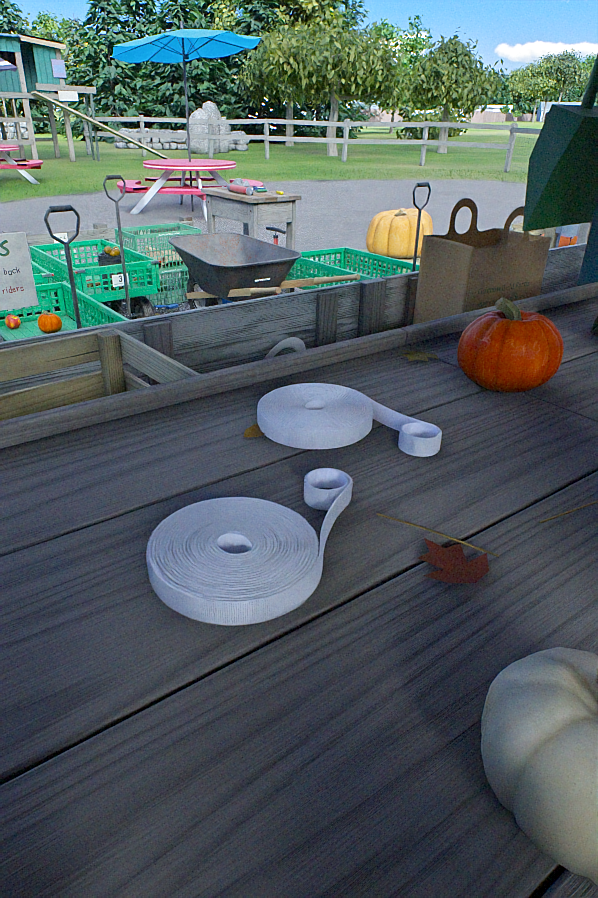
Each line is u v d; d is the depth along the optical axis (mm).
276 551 424
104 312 3214
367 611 402
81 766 304
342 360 805
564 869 283
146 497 517
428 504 514
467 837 277
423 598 414
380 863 267
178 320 1531
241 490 529
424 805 289
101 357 1164
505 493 531
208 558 416
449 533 479
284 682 351
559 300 1054
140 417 652
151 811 285
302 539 437
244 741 317
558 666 282
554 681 274
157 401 664
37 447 591
